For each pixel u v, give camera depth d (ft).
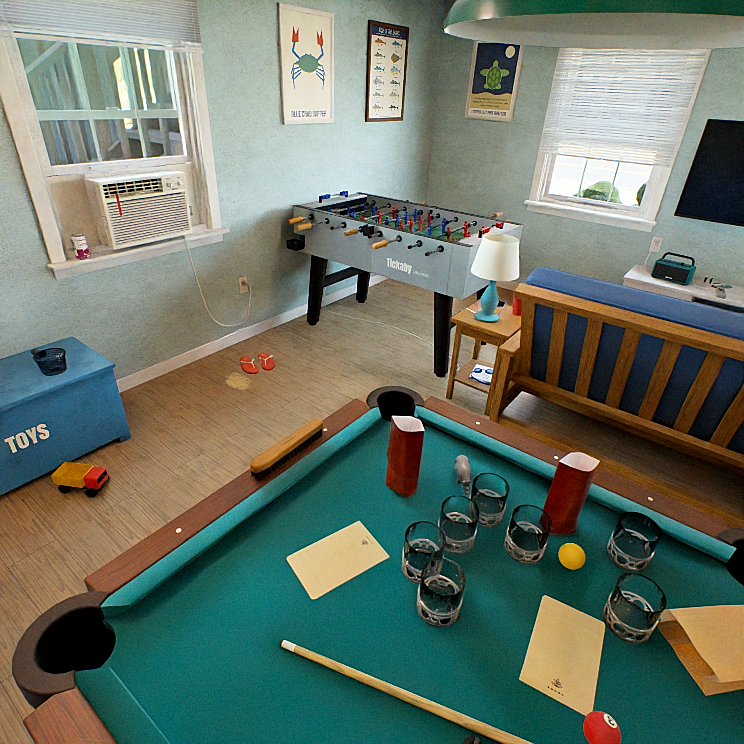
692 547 3.845
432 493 4.240
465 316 9.139
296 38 10.129
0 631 5.514
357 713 2.735
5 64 6.624
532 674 2.953
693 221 11.988
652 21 1.869
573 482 3.611
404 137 14.224
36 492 7.343
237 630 3.118
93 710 2.585
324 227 10.992
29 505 7.119
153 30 7.861
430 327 12.950
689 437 6.930
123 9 7.432
